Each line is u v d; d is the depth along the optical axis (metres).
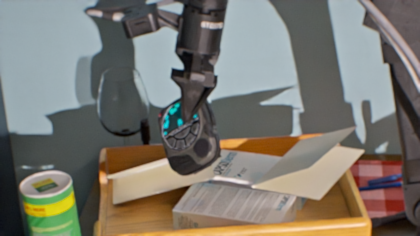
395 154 1.704
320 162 1.439
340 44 1.631
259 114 1.706
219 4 1.250
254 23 1.627
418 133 1.293
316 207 1.411
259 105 1.698
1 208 1.733
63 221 1.276
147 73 1.689
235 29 1.635
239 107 1.703
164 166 1.499
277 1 1.606
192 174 1.341
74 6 1.643
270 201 1.360
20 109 1.745
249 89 1.685
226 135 1.731
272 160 1.468
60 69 1.701
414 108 1.277
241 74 1.673
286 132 1.718
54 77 1.709
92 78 1.703
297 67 1.657
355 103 1.679
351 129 1.435
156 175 1.475
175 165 1.335
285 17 1.617
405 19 1.205
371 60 1.639
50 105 1.736
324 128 1.707
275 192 1.407
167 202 1.441
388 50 1.239
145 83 1.698
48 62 1.696
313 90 1.675
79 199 1.824
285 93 1.682
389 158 1.693
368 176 1.638
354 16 1.606
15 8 1.655
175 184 1.426
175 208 1.354
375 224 1.491
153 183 1.449
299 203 1.401
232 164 1.462
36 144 1.776
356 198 1.338
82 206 1.831
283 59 1.653
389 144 1.710
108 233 1.371
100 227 1.301
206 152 1.301
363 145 1.716
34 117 1.750
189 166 1.320
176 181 1.435
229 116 1.713
